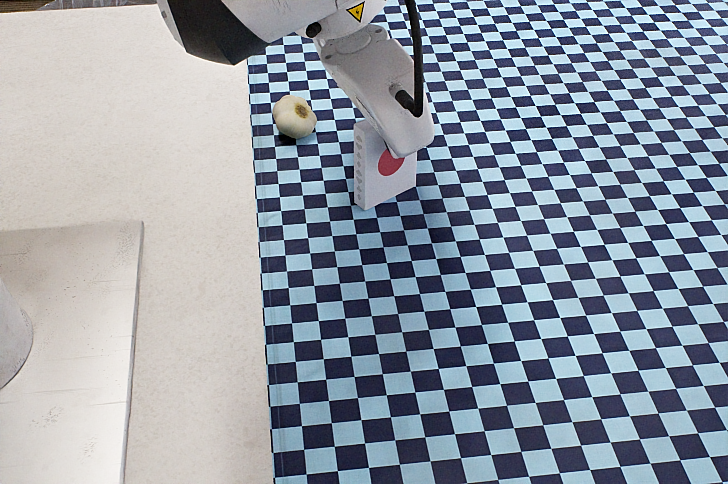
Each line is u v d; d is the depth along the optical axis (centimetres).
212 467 68.7
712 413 72.5
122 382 73.5
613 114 104.9
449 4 125.4
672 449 69.9
